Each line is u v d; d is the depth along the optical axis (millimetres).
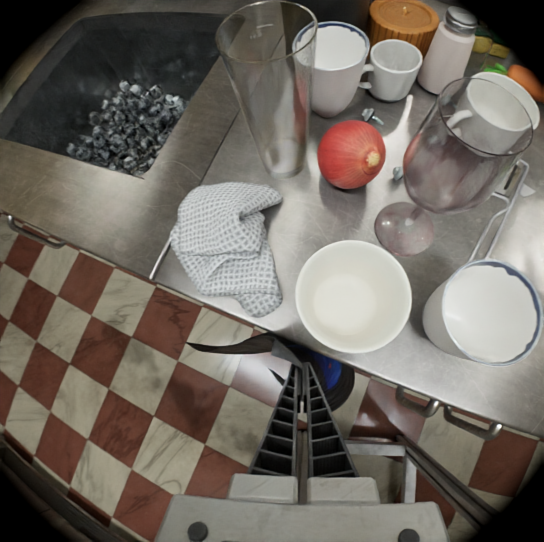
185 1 477
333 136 278
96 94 681
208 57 558
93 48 613
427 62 323
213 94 399
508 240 294
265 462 122
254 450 1090
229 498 97
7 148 445
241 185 334
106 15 515
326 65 335
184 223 333
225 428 1124
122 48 607
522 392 255
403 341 285
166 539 74
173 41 544
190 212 329
